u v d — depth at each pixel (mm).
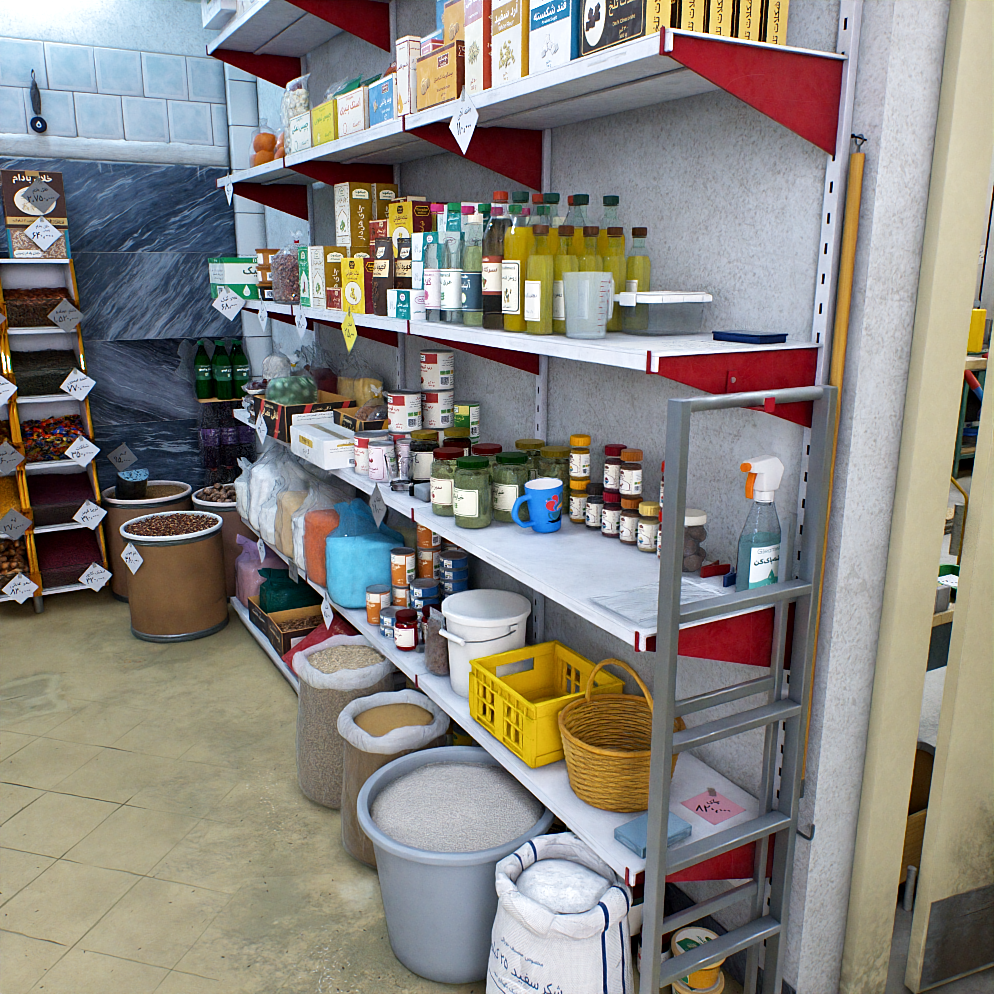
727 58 1378
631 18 1401
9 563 4083
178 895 2312
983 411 1692
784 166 1648
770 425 1754
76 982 2032
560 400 2384
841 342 1557
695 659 2034
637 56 1373
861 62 1485
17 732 3115
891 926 1949
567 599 1734
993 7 1487
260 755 2970
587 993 1667
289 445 3230
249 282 3486
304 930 2191
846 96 1495
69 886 2345
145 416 4477
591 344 1570
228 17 3391
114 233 4235
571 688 2253
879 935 1933
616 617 1616
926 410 1629
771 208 1686
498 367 2649
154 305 4387
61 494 4139
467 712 2244
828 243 1560
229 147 4411
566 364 2339
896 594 1706
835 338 1562
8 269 4050
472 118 1824
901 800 1862
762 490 1655
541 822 1990
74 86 4035
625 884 1671
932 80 1498
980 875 1973
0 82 3900
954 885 1948
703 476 1938
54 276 4144
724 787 1923
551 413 2430
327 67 3531
